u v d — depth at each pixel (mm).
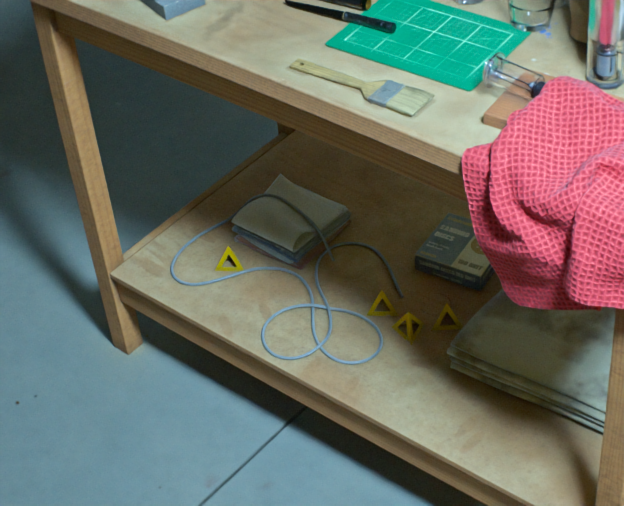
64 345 2721
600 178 1600
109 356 2687
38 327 2768
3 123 3353
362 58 1868
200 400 2576
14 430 2550
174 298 2473
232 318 2420
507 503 2112
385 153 1827
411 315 2336
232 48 1915
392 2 1971
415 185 2669
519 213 1652
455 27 1905
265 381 2401
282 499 2376
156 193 3079
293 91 1831
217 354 2462
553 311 2289
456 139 1708
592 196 1580
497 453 2131
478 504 2331
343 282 2470
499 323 2279
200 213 2656
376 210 2619
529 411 2193
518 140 1644
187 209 2688
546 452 2123
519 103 1725
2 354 2714
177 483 2422
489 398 2223
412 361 2303
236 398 2573
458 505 2333
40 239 2987
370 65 1853
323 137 1897
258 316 2419
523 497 2058
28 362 2691
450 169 1710
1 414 2585
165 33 1963
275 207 2561
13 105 3412
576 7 1844
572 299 1695
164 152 3198
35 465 2478
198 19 1985
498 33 1885
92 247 2523
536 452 2125
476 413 2200
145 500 2397
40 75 3510
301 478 2410
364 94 1788
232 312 2432
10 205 3091
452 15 1931
